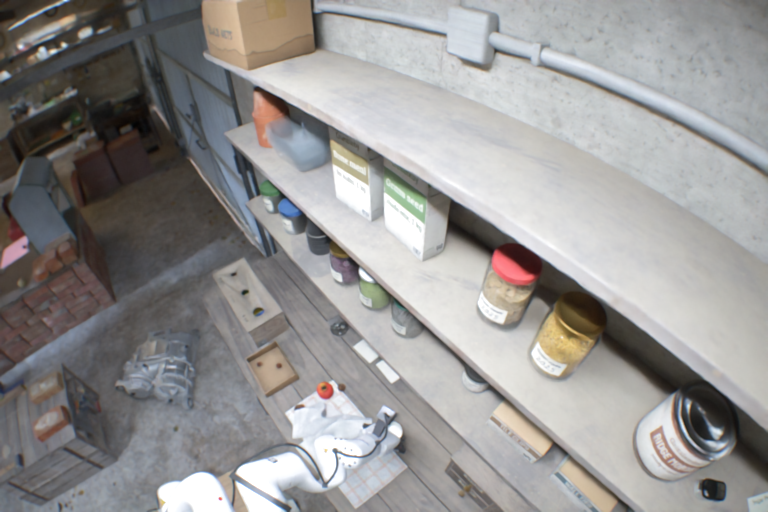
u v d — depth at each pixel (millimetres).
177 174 4030
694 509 382
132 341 2420
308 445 1218
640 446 454
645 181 452
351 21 768
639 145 435
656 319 292
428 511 1065
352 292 1113
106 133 4112
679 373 526
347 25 786
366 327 1025
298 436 1240
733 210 360
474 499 1056
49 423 1435
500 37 498
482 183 436
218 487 663
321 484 817
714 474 413
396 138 515
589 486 635
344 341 1551
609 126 459
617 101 430
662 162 419
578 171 462
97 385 2140
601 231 376
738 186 343
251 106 1557
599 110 459
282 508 652
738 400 239
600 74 409
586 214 397
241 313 1473
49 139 4890
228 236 3227
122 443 1875
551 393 550
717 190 369
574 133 510
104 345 2378
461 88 639
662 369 554
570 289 663
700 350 265
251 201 1440
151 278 2868
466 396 876
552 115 525
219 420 2050
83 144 4320
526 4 455
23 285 2022
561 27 435
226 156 2642
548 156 487
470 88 623
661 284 321
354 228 832
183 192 3754
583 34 417
